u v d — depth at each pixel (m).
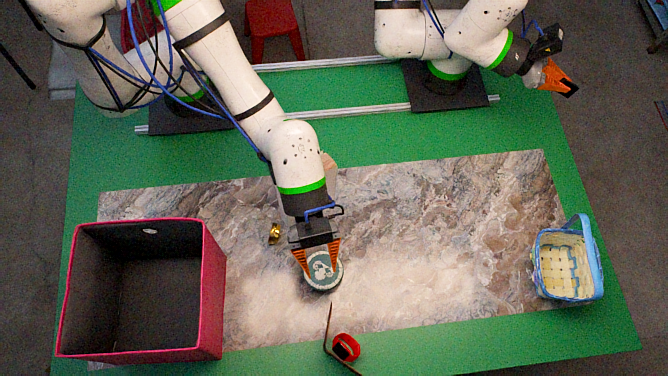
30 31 2.524
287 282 1.276
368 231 1.342
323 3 2.695
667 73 2.614
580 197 1.415
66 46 0.899
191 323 1.213
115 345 1.184
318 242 0.930
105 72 1.030
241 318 1.234
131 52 1.208
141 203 1.343
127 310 1.217
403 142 1.459
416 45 1.306
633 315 2.093
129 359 1.039
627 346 1.255
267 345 1.212
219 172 1.392
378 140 1.458
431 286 1.290
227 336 1.216
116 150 1.403
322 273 1.238
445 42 1.180
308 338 1.223
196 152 1.413
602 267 1.335
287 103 1.493
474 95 1.506
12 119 2.320
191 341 1.196
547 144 1.480
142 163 1.391
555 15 2.739
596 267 1.090
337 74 1.545
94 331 1.082
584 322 1.273
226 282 1.268
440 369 1.210
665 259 2.200
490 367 1.218
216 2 0.928
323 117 1.471
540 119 1.514
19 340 1.938
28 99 2.367
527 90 1.555
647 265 2.185
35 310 1.985
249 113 1.001
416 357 1.218
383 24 1.292
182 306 1.229
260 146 1.006
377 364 1.207
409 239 1.339
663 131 2.469
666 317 2.097
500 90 1.550
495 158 1.451
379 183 1.401
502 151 1.463
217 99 0.987
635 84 2.576
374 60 1.550
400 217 1.363
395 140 1.460
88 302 1.055
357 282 1.285
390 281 1.290
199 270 1.264
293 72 1.540
